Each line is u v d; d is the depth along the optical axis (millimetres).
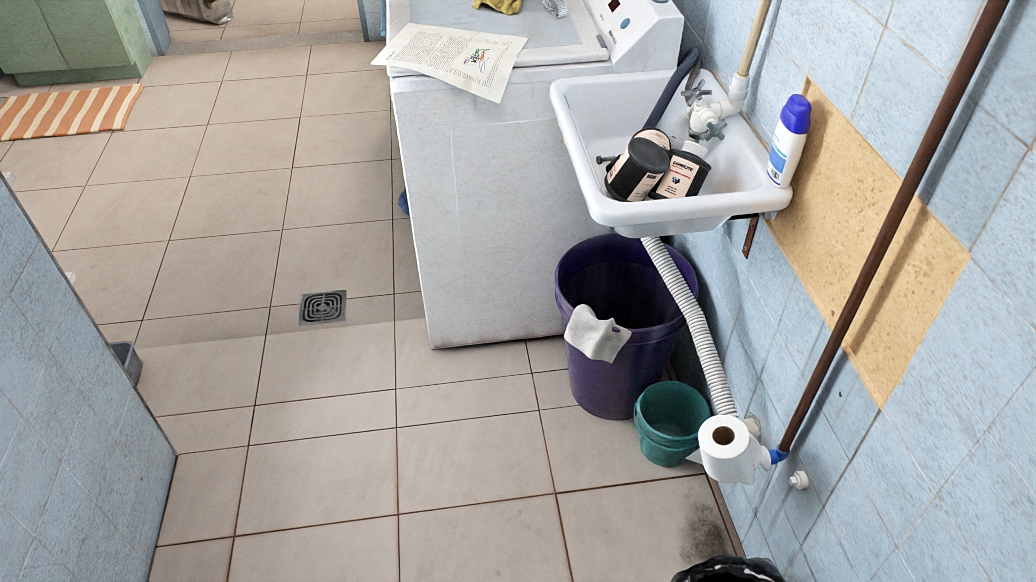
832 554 1268
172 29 3818
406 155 1647
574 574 1661
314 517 1770
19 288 1289
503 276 1955
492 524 1752
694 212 1229
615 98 1565
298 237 2554
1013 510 829
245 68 3489
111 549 1513
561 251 1922
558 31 1635
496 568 1672
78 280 2400
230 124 3114
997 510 855
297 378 2088
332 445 1921
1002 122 785
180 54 3603
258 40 3712
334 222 2614
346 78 3408
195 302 2319
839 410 1194
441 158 1666
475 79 1524
